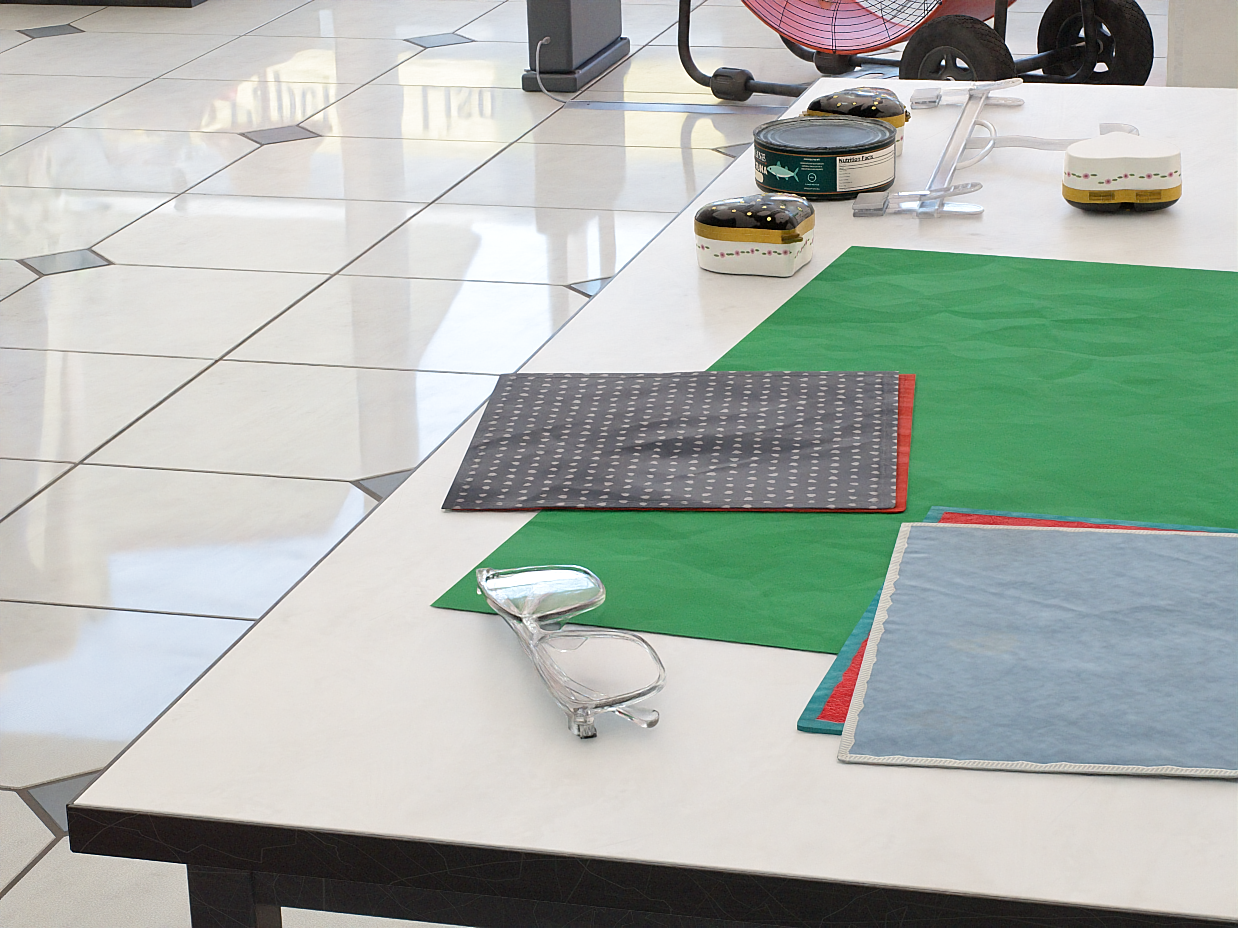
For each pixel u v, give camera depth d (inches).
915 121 77.21
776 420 53.99
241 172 184.04
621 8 232.24
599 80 207.04
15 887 93.45
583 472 51.62
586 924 39.72
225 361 146.27
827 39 195.33
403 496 51.09
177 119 199.04
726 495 50.29
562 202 174.40
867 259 64.51
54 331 152.16
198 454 132.94
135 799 39.99
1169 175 67.05
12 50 223.73
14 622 114.58
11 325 153.45
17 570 119.89
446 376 142.81
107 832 39.85
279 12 235.15
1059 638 43.88
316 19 231.82
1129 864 37.30
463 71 211.12
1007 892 36.70
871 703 41.90
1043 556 47.06
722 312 61.11
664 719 41.93
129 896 92.63
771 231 63.08
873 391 55.43
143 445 134.37
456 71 211.20
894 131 70.41
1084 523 48.49
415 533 49.35
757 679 43.17
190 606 115.59
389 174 182.32
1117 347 57.87
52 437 135.85
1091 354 57.49
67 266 164.16
